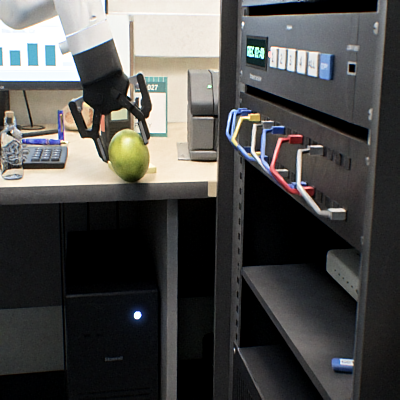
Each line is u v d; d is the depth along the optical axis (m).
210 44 1.761
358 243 0.601
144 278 1.365
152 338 1.328
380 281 0.532
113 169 1.208
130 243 1.580
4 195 1.092
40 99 1.751
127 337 1.317
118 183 1.127
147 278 1.366
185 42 1.747
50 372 1.912
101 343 1.309
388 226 0.523
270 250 1.134
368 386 0.551
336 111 0.644
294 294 0.958
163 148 1.446
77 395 1.322
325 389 0.709
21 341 1.881
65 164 1.244
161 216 1.276
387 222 0.522
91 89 1.084
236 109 1.061
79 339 1.298
